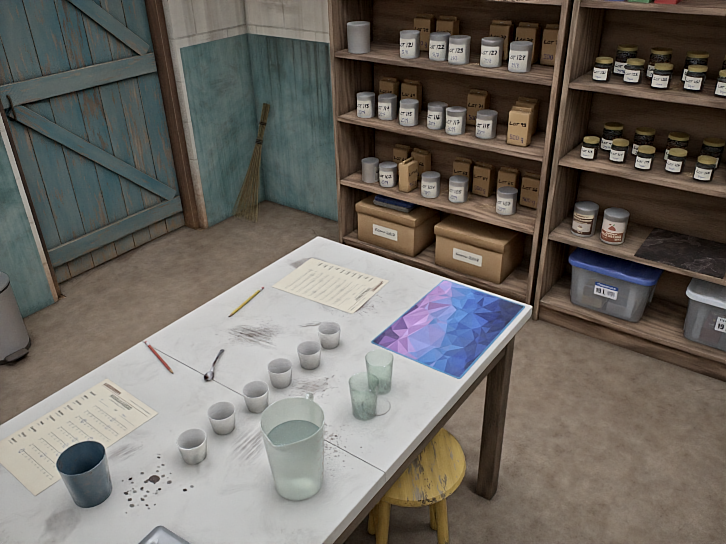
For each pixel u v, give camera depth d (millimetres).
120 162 3534
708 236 2757
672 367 2751
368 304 1855
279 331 1749
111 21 3261
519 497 2174
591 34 2561
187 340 1723
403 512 2132
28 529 1209
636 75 2433
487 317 1782
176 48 3489
